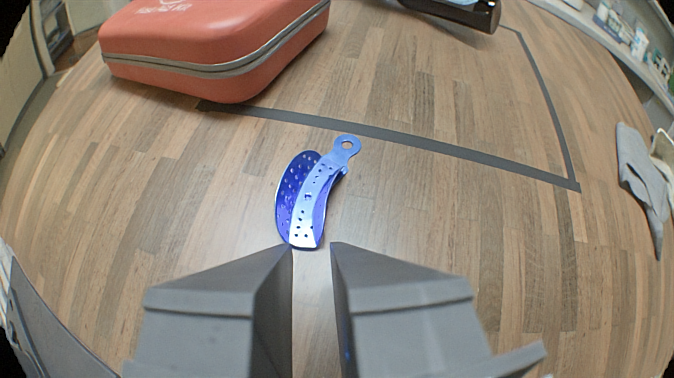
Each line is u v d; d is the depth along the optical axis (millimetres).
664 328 124
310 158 209
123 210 190
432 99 261
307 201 198
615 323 151
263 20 193
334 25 322
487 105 264
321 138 230
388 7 359
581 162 238
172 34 181
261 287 63
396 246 189
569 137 254
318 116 242
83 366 88
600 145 256
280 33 219
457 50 312
